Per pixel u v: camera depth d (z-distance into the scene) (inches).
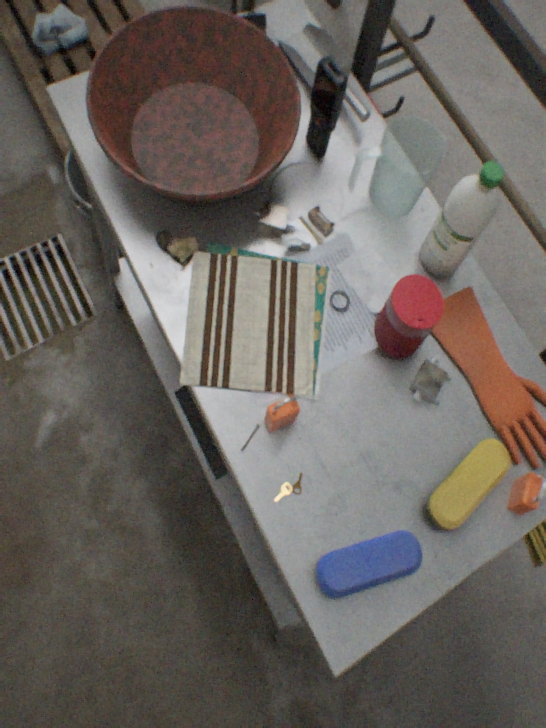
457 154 91.22
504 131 93.78
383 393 42.68
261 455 40.22
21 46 84.66
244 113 49.27
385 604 37.98
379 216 47.59
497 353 44.20
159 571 66.98
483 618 69.27
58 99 47.79
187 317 42.81
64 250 78.65
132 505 68.98
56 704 61.67
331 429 41.37
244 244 45.38
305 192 47.55
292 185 47.63
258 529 39.29
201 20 47.32
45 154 83.01
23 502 67.75
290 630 52.76
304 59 49.42
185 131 48.02
